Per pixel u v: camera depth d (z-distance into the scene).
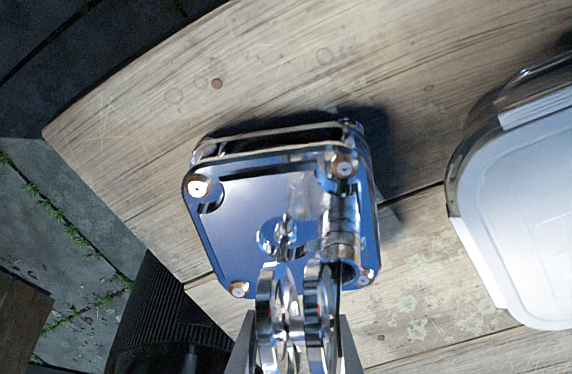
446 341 0.437
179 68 0.252
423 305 0.402
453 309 0.406
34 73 0.930
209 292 0.390
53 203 1.214
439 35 0.240
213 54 0.247
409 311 0.408
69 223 1.275
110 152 0.290
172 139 0.287
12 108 0.989
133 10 0.852
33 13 0.822
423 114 0.277
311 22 0.235
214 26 0.234
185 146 0.291
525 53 0.246
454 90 0.265
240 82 0.261
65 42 0.886
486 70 0.255
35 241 1.309
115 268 1.412
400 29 0.238
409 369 0.467
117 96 0.261
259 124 0.282
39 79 0.943
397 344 0.440
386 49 0.247
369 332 0.428
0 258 1.351
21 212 1.226
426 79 0.260
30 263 1.373
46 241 1.312
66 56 0.911
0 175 1.128
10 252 1.335
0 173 1.123
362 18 0.234
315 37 0.242
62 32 0.870
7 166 1.110
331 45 0.245
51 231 1.285
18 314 1.353
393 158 0.301
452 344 0.446
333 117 0.279
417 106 0.274
